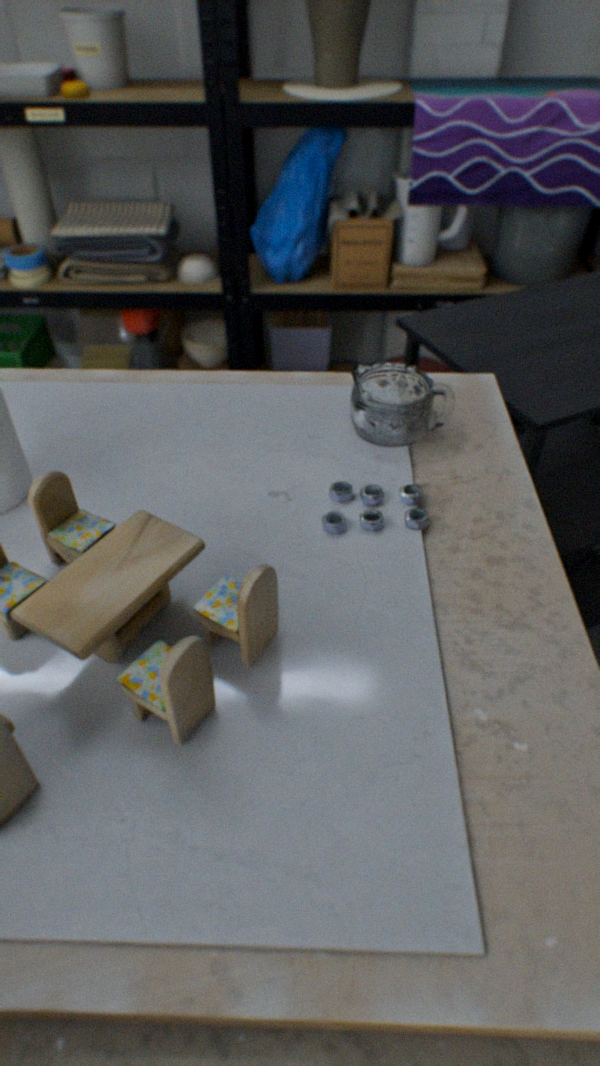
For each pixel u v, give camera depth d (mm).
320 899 387
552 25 1811
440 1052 352
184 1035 358
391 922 378
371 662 508
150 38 1856
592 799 432
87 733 466
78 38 1597
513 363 1127
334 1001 353
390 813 423
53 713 477
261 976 362
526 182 1647
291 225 1792
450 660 513
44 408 773
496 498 654
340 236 1772
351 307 1880
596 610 1610
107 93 1635
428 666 505
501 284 1892
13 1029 361
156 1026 361
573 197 1667
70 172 2090
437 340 1189
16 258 1837
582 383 1077
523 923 380
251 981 360
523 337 1195
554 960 367
